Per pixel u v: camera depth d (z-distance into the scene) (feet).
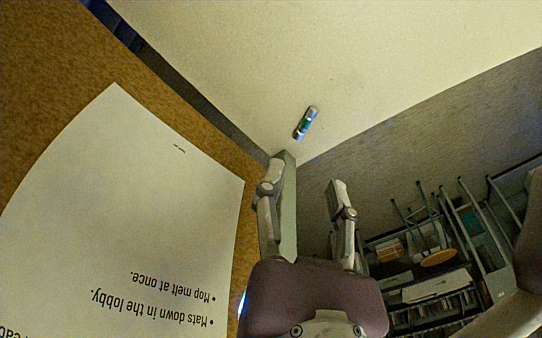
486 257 6.311
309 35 0.656
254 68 0.719
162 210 0.400
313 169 5.070
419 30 0.664
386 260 7.877
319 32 0.652
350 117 0.943
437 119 4.297
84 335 0.170
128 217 0.323
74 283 0.192
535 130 4.760
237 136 4.072
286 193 0.870
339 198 0.472
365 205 6.528
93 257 0.237
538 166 5.521
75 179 0.243
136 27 0.496
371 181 5.669
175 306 0.337
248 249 0.598
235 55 0.669
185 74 0.679
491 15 0.600
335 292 0.230
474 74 0.807
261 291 0.194
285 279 0.216
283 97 0.830
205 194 0.532
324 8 0.591
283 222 0.765
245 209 0.659
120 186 0.326
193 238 0.447
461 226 5.228
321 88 0.821
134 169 0.366
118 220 0.302
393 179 5.715
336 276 0.251
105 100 0.328
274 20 0.601
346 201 0.471
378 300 0.246
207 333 0.366
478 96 3.884
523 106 4.108
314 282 0.229
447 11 0.605
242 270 0.543
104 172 0.300
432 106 4.032
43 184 0.185
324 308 0.207
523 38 0.657
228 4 0.532
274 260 0.233
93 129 0.293
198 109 3.470
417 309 6.647
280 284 0.208
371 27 0.652
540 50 2.979
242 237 0.597
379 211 6.909
